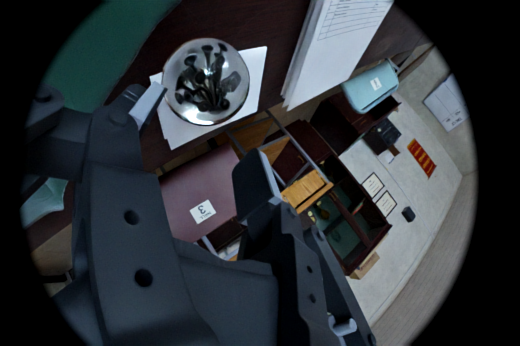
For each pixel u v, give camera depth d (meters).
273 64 0.270
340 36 0.267
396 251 2.594
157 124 0.233
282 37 0.230
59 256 1.628
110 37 0.110
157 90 0.071
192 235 0.619
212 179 0.675
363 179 2.960
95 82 0.127
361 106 0.828
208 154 0.686
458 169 3.389
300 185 1.423
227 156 0.708
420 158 3.285
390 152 3.235
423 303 1.814
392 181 3.019
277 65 0.277
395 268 2.499
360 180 2.947
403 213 2.789
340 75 0.398
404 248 2.622
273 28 0.209
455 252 2.020
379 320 2.185
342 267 2.090
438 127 3.451
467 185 2.951
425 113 3.583
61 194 0.189
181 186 0.636
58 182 0.180
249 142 1.765
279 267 0.060
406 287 2.350
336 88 2.671
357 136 2.479
